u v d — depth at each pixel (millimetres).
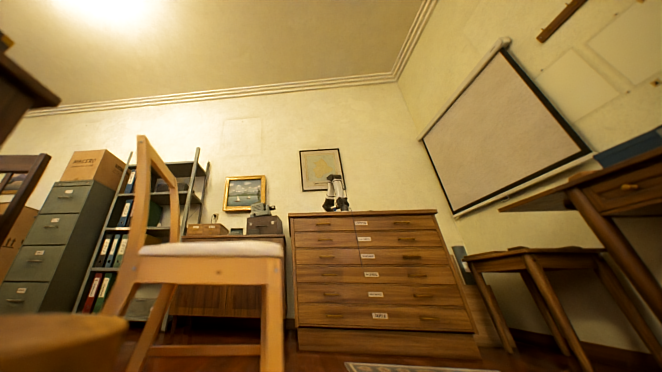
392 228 1478
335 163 2578
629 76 1008
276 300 460
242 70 3065
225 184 2577
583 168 1180
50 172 3143
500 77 1564
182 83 3275
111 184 2404
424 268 1343
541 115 1325
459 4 1946
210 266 495
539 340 1424
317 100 3114
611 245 779
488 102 1666
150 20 2501
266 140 2896
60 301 1791
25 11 2435
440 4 2177
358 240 1469
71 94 3494
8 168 954
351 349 1232
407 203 2262
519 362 1112
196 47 2777
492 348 1370
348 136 2752
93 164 2268
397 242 1433
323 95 3145
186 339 1484
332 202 1972
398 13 2404
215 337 1553
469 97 1835
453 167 2048
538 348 1386
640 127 984
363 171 2498
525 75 1402
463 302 1242
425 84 2466
